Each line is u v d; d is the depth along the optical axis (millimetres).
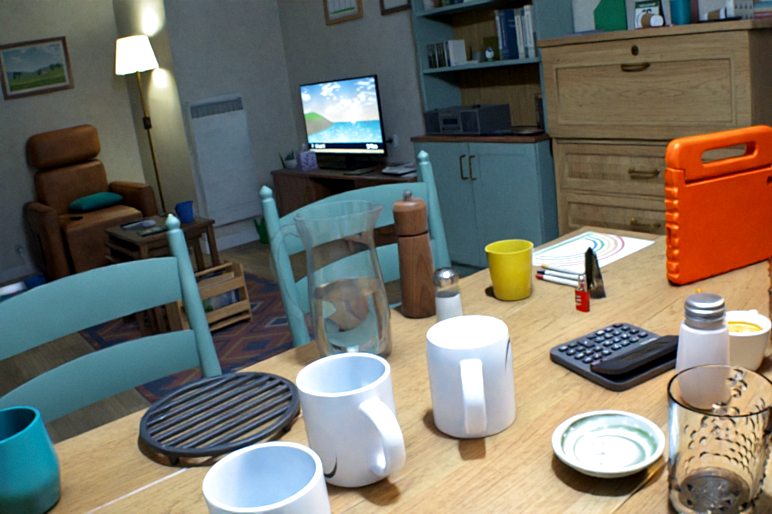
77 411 2451
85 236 4066
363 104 3917
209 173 4521
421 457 595
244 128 4641
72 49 4859
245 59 4662
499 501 517
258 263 4253
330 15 4279
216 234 4718
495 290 957
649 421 552
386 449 520
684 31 2083
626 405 627
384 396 555
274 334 2991
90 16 4904
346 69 4329
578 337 772
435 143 3299
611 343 738
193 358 1023
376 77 3770
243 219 4840
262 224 4778
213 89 4542
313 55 4575
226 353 2844
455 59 3267
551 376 710
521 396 678
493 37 3150
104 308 948
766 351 680
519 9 2845
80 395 923
